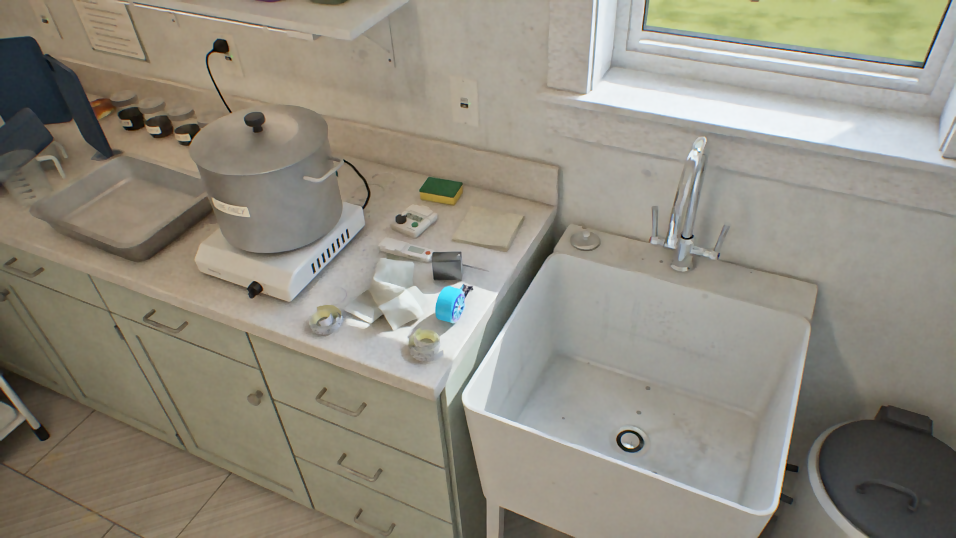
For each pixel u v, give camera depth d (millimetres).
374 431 1496
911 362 1505
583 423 1603
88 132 1867
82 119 1840
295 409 1603
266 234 1368
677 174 1467
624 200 1568
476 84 1542
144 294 1511
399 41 1568
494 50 1475
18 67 1906
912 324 1446
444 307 1315
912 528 1324
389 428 1457
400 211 1639
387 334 1341
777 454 1212
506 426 1244
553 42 1383
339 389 1447
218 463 2062
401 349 1310
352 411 1421
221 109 1939
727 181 1427
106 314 1733
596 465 1198
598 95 1418
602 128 1458
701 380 1615
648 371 1673
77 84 1701
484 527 1845
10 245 1727
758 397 1569
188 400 1872
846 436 1482
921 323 1436
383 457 1555
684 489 1127
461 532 1663
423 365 1278
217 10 1427
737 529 1137
